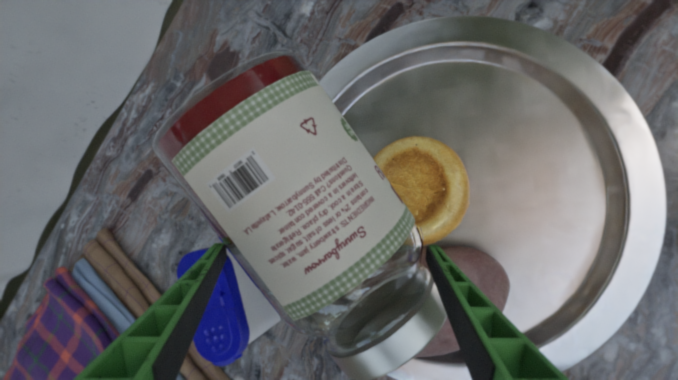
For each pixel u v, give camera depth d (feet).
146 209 1.669
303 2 1.481
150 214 1.663
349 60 1.042
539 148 0.945
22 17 1.228
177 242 1.621
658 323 1.141
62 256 1.798
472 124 0.990
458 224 0.906
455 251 0.881
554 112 0.937
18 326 1.869
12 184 1.570
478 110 0.987
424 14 1.351
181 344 0.405
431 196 0.900
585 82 0.880
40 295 1.832
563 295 0.924
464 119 0.996
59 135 1.626
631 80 1.172
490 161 0.976
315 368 1.438
